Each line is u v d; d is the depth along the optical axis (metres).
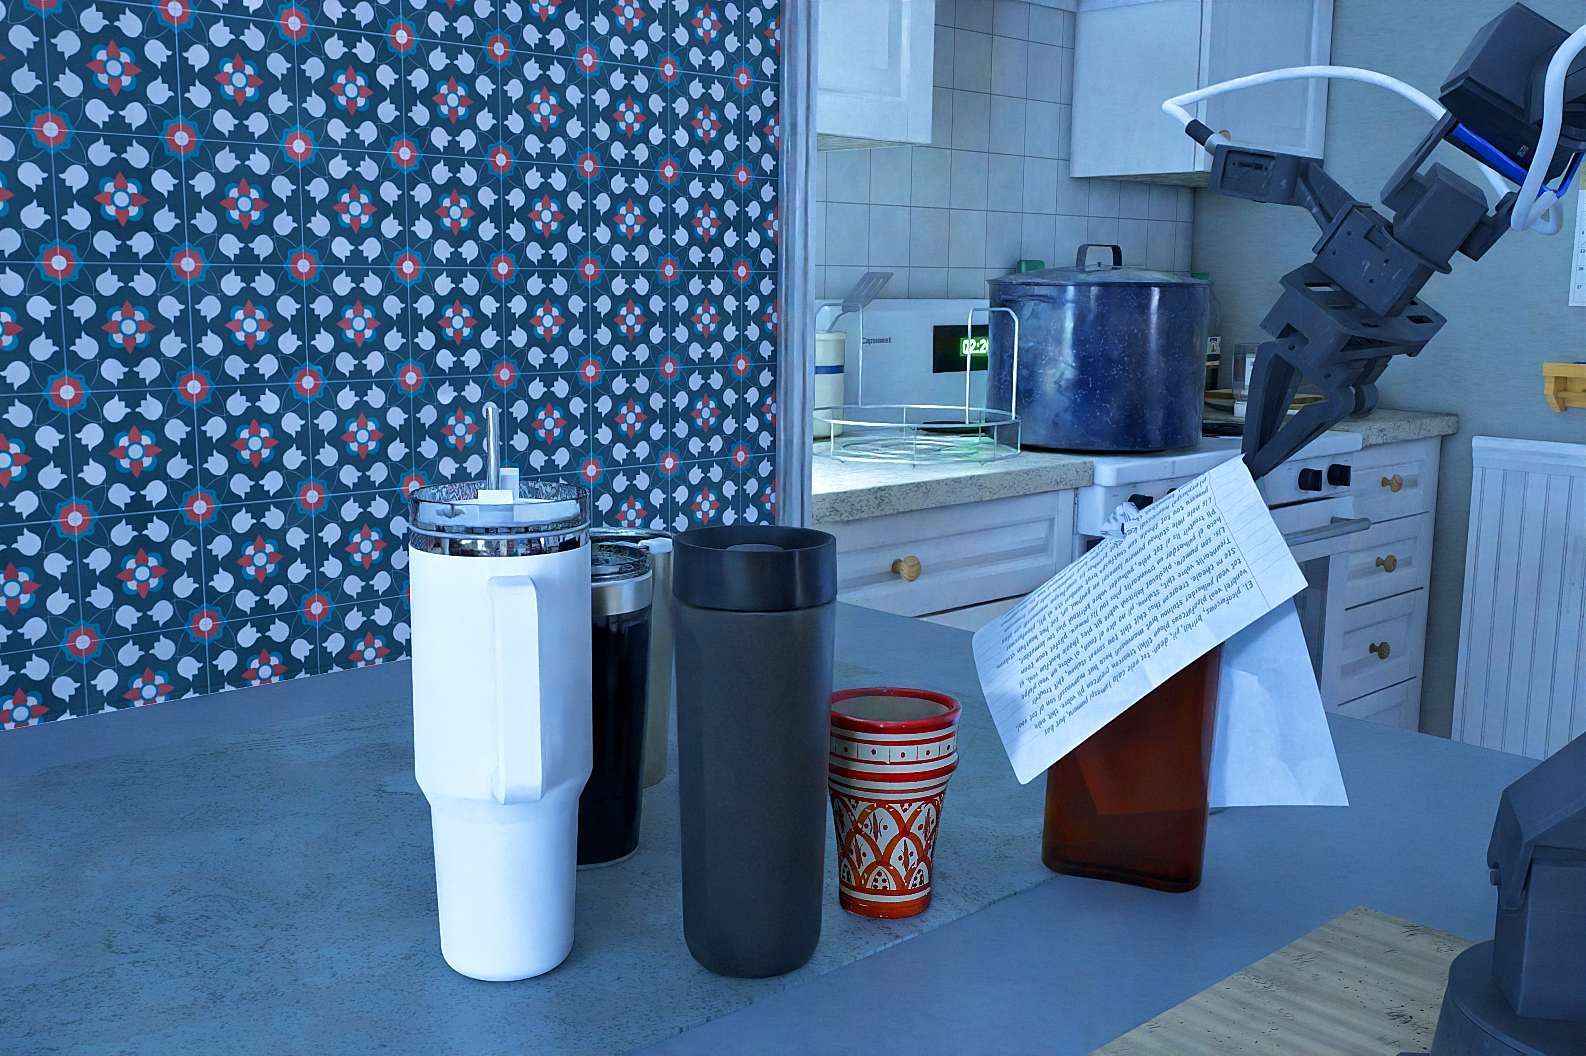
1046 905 0.886
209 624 1.298
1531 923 0.548
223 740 1.168
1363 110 3.162
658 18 1.532
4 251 1.155
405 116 1.361
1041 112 3.054
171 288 1.241
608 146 1.510
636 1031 0.728
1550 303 2.938
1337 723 1.257
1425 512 3.108
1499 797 1.081
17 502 1.183
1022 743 0.904
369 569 1.392
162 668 1.275
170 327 1.245
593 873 0.919
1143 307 2.287
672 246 1.579
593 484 1.549
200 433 1.272
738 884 0.768
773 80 1.643
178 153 1.232
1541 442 2.958
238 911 0.859
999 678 0.928
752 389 1.677
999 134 2.976
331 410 1.348
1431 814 1.045
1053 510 2.247
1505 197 0.782
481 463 1.457
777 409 1.701
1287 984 0.761
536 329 1.480
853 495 1.912
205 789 1.058
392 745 1.161
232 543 1.302
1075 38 3.101
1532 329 2.967
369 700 1.290
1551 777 0.540
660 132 1.551
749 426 1.681
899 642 1.515
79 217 1.187
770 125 1.648
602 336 1.534
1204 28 2.895
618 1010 0.749
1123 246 3.297
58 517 1.204
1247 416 0.828
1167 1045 0.699
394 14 1.342
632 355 1.562
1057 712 0.889
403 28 1.349
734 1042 0.724
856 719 0.827
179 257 1.243
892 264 2.817
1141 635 0.856
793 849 0.770
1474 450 3.054
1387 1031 0.714
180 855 0.939
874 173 2.757
